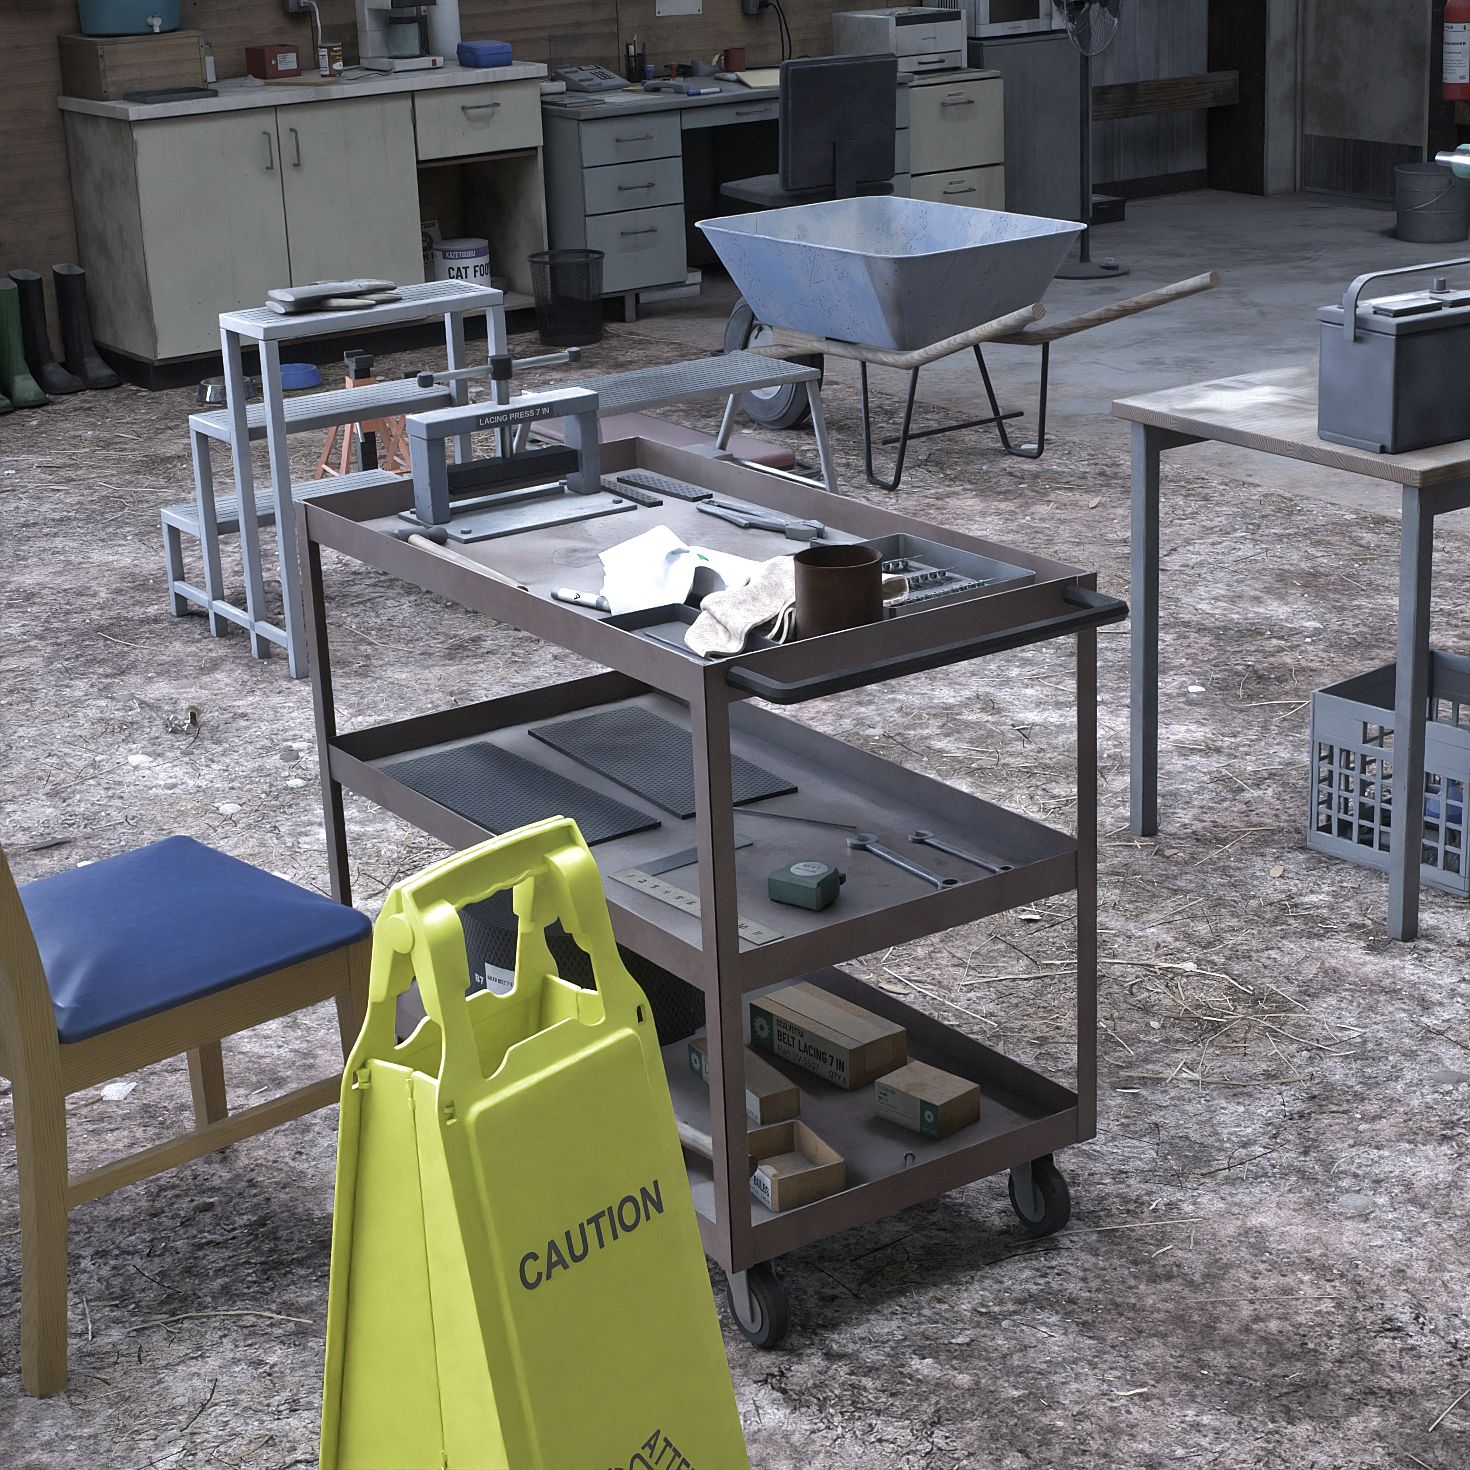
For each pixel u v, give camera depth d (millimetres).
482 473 3782
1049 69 10720
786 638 3177
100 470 7884
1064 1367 3234
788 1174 3427
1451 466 4113
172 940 3342
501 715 4035
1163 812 4940
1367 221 11159
